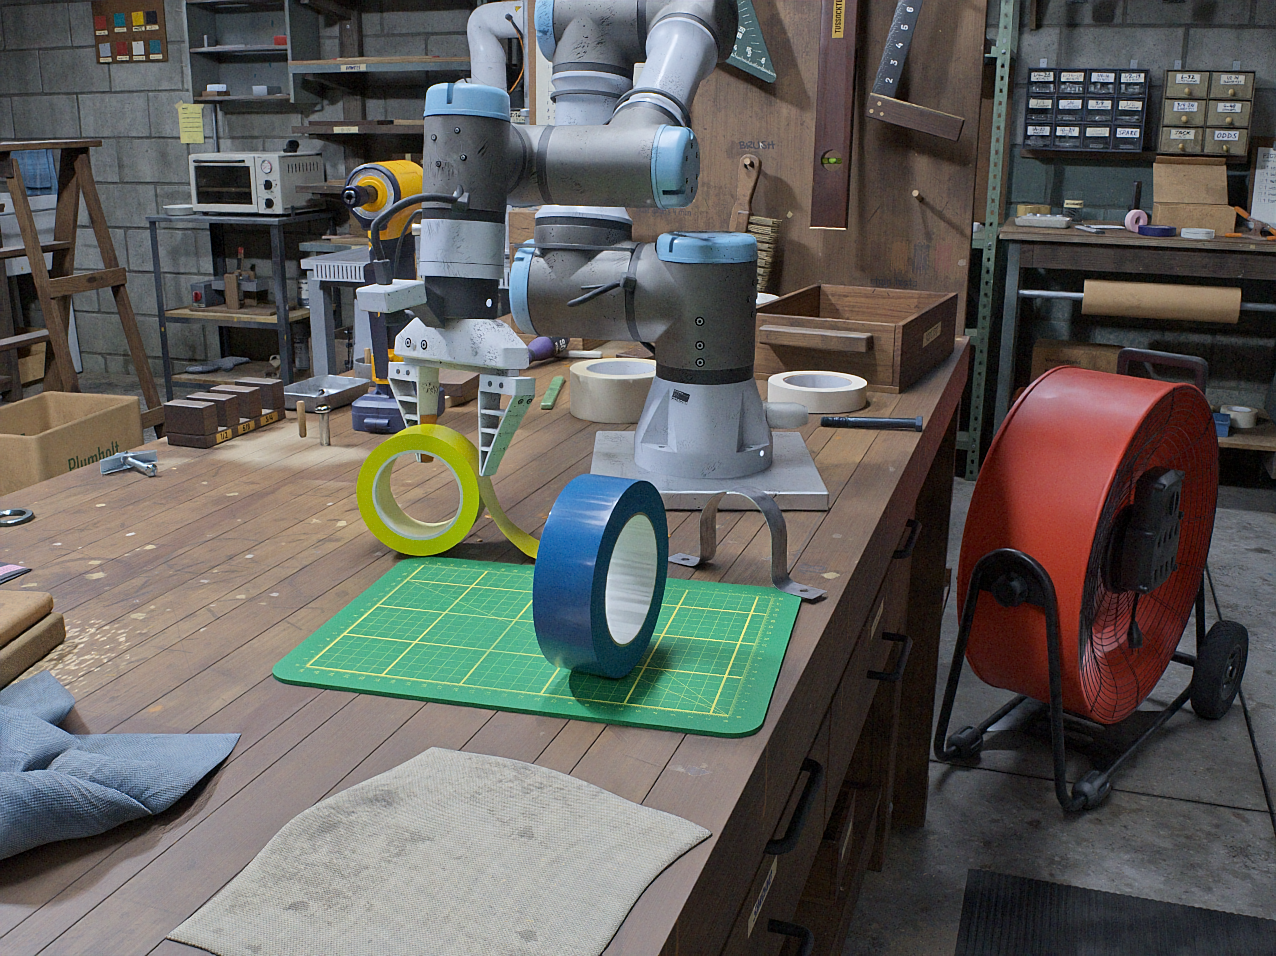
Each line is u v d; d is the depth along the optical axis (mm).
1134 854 2076
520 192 961
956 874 2027
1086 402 2159
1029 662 2168
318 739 667
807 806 921
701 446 1078
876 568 1045
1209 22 3989
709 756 652
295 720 688
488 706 702
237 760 644
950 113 1803
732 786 623
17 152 5645
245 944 497
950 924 1900
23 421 3061
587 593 675
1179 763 2371
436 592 865
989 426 4602
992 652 2219
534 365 1650
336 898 529
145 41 5329
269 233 5402
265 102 5194
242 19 5122
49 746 590
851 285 1922
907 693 2080
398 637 791
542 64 1946
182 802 604
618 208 1106
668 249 1062
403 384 984
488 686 724
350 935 505
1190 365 2364
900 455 1225
